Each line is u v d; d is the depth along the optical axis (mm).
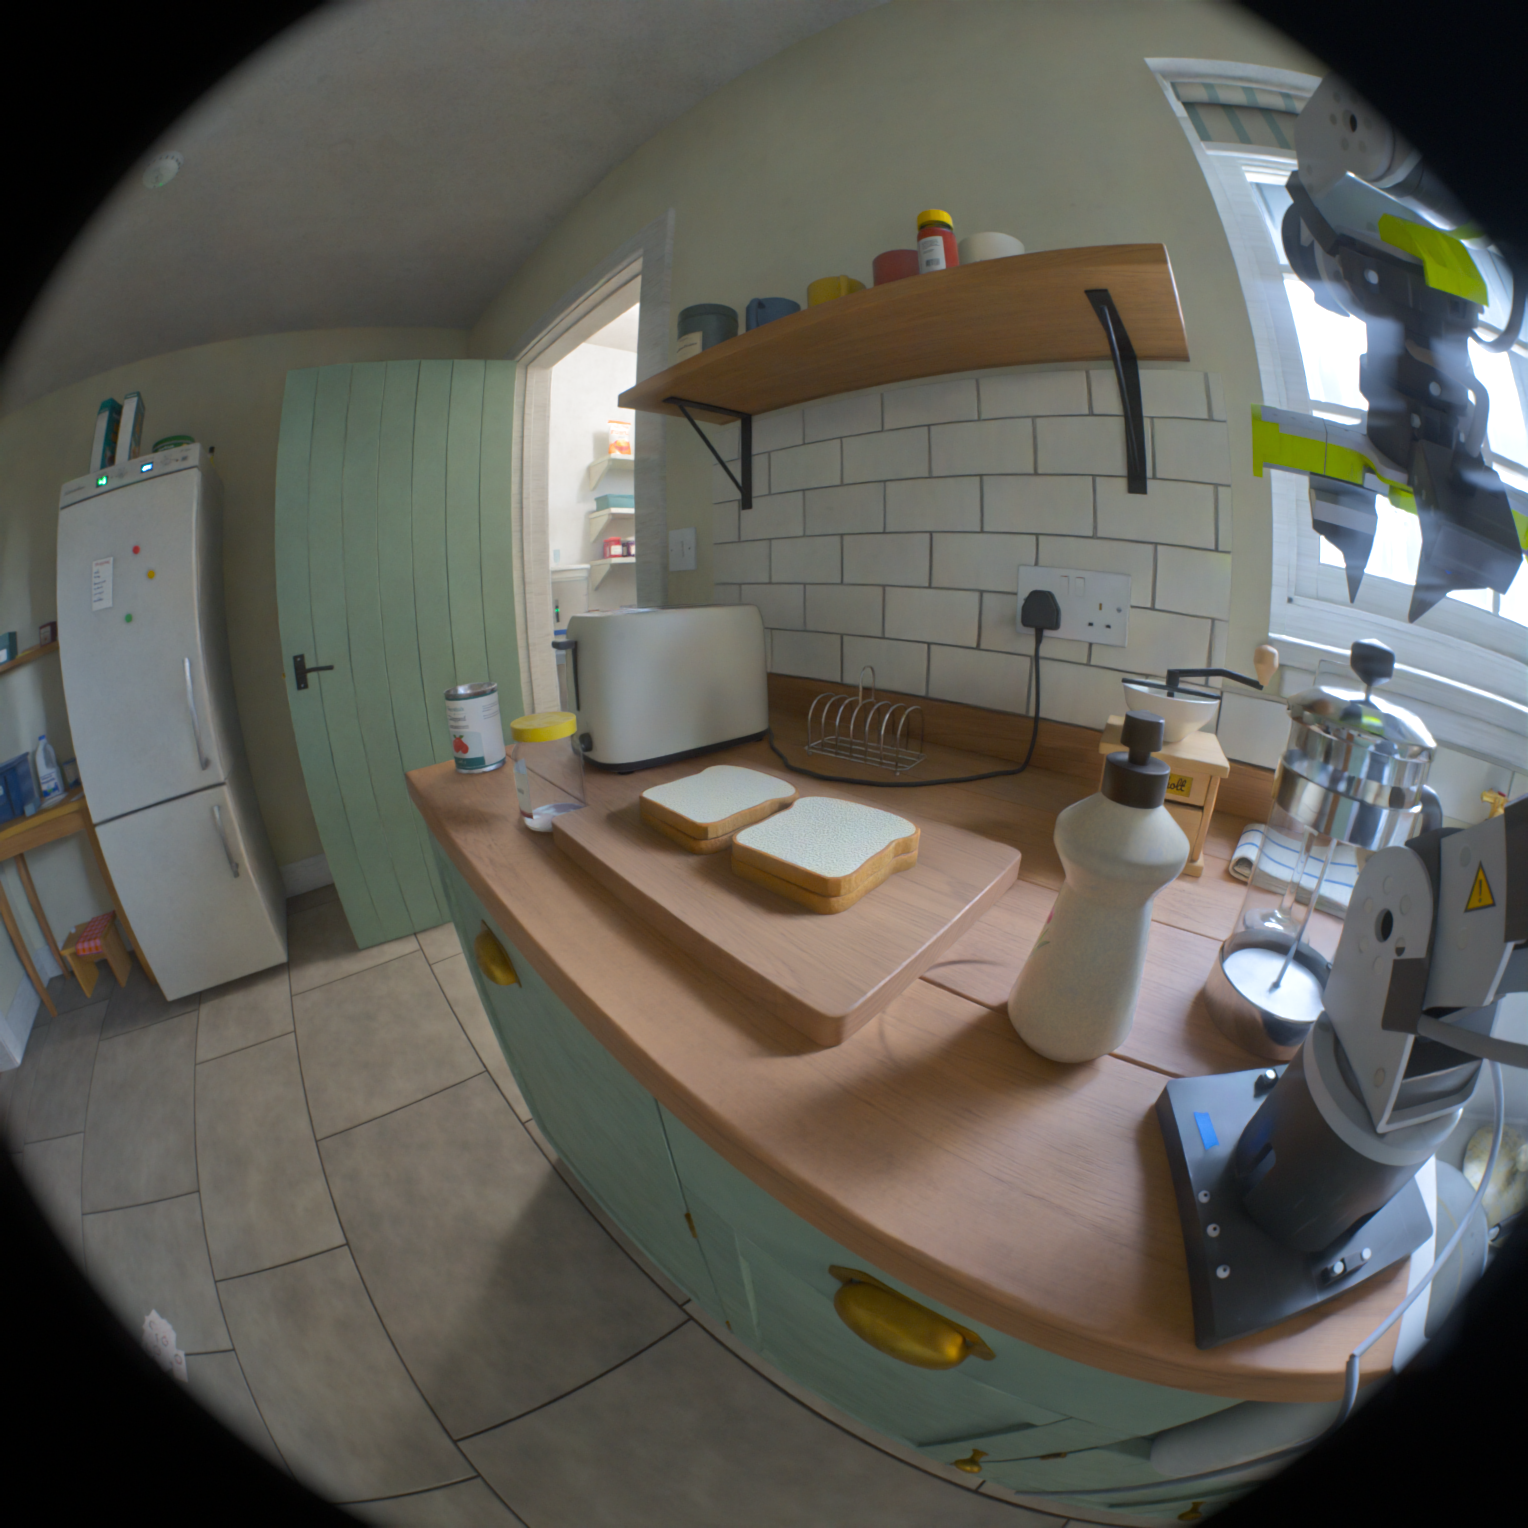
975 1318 130
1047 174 396
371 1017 1236
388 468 1294
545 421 1655
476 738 650
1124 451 495
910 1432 280
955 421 630
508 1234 718
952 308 428
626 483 2708
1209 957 286
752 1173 210
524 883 412
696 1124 234
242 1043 945
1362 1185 62
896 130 489
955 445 639
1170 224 330
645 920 373
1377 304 60
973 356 548
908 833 391
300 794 1776
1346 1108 83
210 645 1101
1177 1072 205
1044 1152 182
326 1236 539
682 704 677
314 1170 685
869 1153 196
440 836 529
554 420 2302
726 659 707
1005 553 638
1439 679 274
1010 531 625
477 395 1414
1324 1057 108
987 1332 145
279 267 748
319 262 854
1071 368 509
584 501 2558
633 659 624
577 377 2309
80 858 846
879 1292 188
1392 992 85
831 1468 299
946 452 651
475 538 1570
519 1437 282
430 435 1354
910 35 347
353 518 1264
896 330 499
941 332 491
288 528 1116
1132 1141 174
